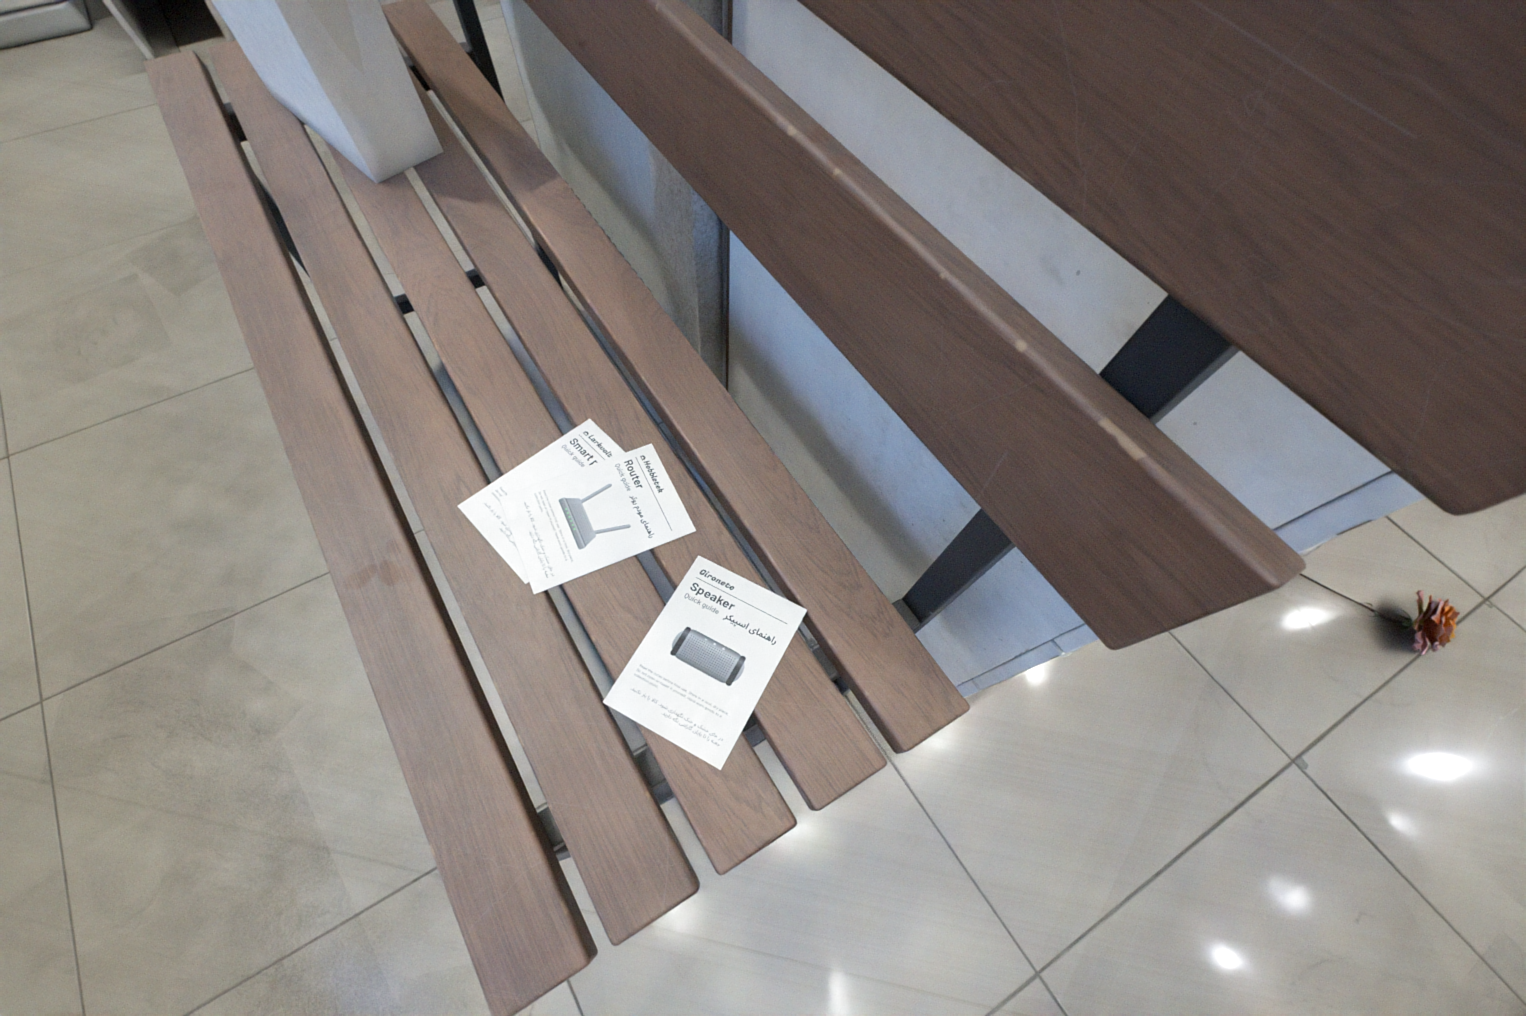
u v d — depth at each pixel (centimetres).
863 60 31.7
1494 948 71.4
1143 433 18.9
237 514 92.5
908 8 17.9
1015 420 22.3
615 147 65.6
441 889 71.6
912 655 37.7
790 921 70.9
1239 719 82.4
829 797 34.1
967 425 24.8
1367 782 79.2
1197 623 88.3
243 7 49.1
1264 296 13.7
